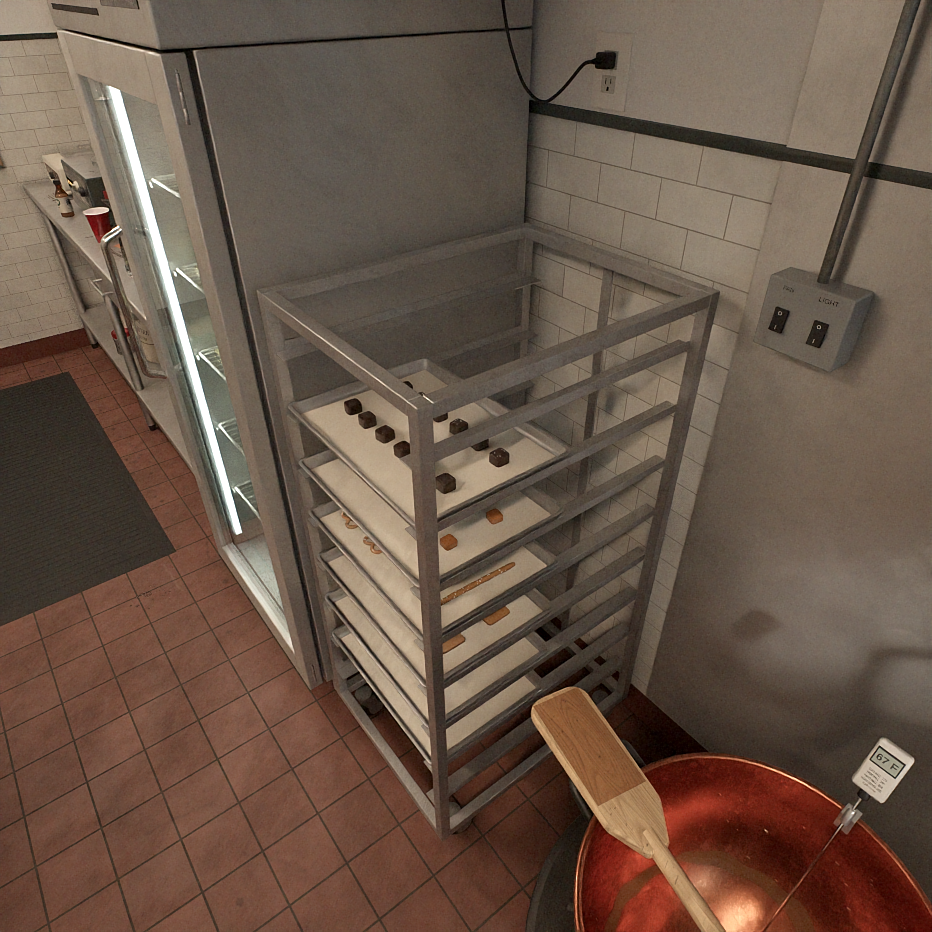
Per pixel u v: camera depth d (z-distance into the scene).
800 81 0.986
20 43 3.125
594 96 1.275
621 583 1.779
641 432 1.513
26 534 2.597
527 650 1.512
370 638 1.543
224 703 1.995
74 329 3.840
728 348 1.251
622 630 1.734
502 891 1.583
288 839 1.681
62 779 1.810
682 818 1.164
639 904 1.131
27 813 1.737
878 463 1.099
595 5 1.210
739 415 1.281
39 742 1.898
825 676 1.346
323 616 1.683
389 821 1.715
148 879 1.608
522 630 1.383
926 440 1.026
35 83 3.225
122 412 3.325
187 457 2.633
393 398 0.902
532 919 1.082
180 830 1.700
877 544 1.153
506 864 1.630
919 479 1.056
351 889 1.588
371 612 1.431
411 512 1.070
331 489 1.337
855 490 1.149
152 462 2.983
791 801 1.090
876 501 1.126
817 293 1.018
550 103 1.375
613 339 1.044
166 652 2.147
